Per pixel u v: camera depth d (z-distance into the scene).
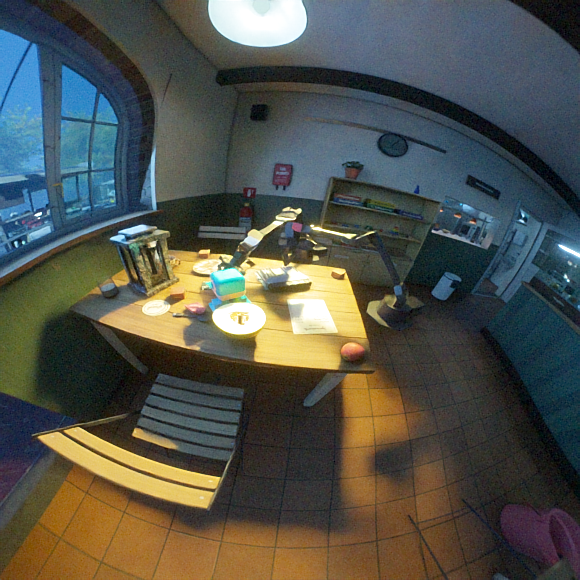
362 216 2.062
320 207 2.055
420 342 1.492
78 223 0.651
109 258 0.762
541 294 0.905
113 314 0.539
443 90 0.492
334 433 0.760
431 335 1.584
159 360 1.061
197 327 0.571
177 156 0.991
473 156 1.285
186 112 0.763
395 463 0.515
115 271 0.823
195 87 0.612
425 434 0.677
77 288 0.575
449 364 1.233
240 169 1.815
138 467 0.126
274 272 0.937
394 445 0.643
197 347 0.498
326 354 0.536
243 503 0.283
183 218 1.381
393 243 2.235
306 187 1.917
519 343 1.028
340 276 0.977
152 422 0.411
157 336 0.503
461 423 0.682
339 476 0.478
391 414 0.864
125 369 0.886
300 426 0.800
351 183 1.827
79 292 0.588
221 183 1.834
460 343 1.473
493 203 1.616
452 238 2.074
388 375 1.164
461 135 1.139
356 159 1.648
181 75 0.416
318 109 1.283
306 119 1.378
